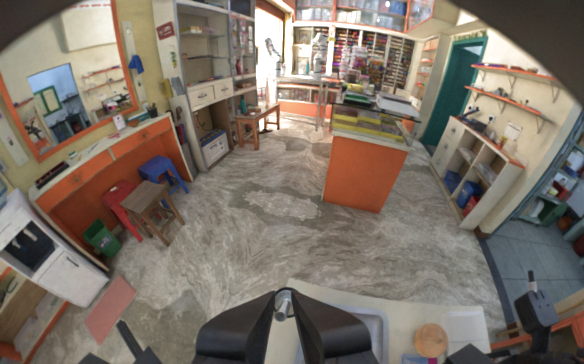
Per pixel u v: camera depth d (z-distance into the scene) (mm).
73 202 727
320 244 1314
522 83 763
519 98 831
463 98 2351
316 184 1902
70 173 582
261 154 2368
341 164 1384
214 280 1020
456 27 1478
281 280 1071
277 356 258
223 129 2260
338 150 1316
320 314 68
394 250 1262
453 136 1752
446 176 1902
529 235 1202
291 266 1158
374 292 1001
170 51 1116
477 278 959
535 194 1107
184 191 1698
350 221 1507
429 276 1052
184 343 664
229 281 1030
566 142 455
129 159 1203
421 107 2873
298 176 2003
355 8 2797
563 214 1220
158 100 1356
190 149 1824
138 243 1130
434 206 1678
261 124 3320
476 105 1503
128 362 462
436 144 3092
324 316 65
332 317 63
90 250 826
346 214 1572
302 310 78
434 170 2193
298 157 2342
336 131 1216
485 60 1219
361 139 1194
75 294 516
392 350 256
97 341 461
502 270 953
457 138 1662
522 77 731
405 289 996
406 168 2292
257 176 1968
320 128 3264
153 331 664
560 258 797
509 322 589
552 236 1094
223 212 1515
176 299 864
